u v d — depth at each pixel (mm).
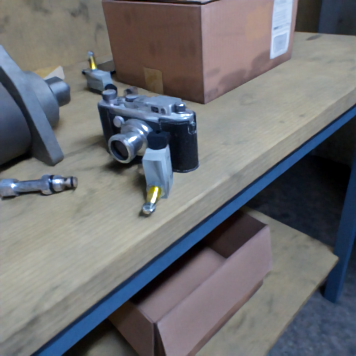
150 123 406
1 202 397
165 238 356
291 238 1213
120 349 930
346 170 1912
